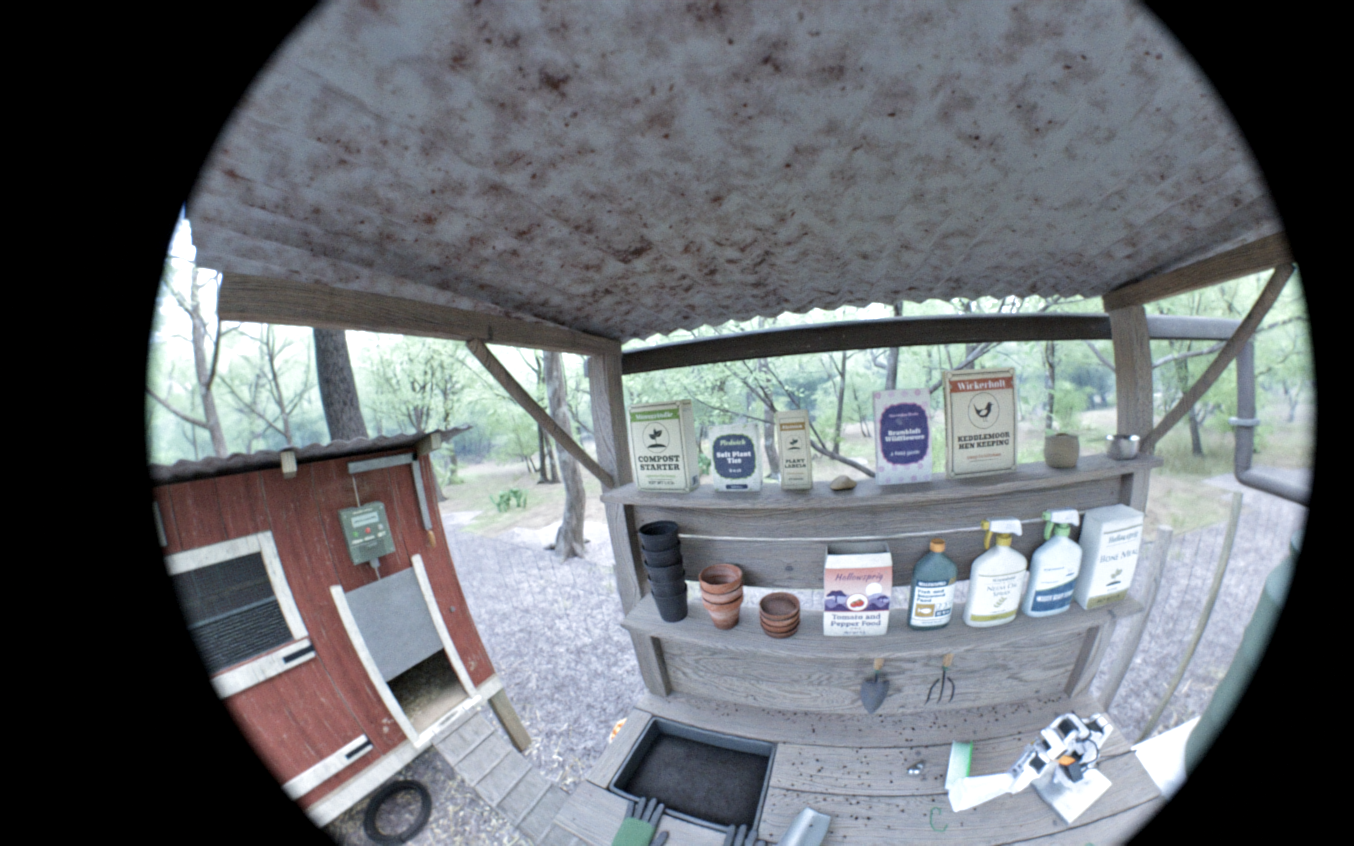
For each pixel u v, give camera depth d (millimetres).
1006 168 225
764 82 173
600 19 105
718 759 634
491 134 174
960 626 532
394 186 181
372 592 685
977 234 358
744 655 792
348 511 646
